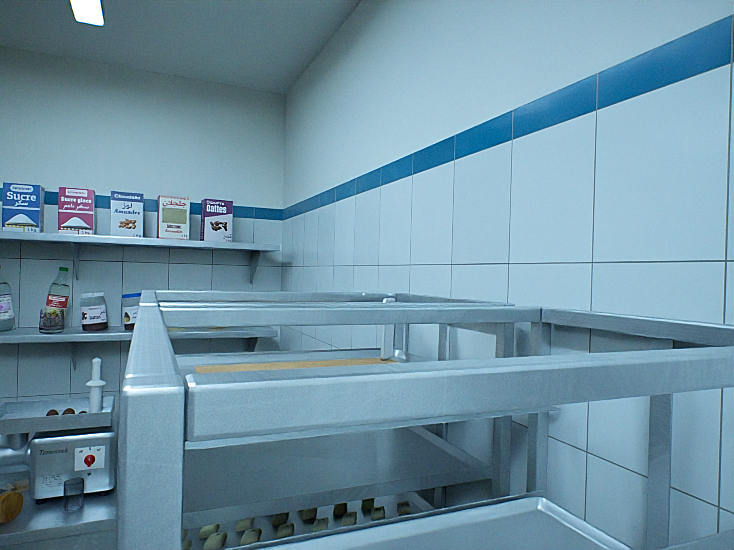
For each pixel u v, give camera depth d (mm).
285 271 2557
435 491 1154
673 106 678
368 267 1600
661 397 656
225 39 2024
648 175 710
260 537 1024
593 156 799
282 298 1207
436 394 254
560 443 848
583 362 294
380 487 858
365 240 1627
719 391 616
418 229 1310
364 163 1649
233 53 2152
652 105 707
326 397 231
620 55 757
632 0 740
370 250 1589
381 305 827
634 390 310
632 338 727
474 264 1082
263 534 1036
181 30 1957
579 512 808
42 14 1862
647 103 714
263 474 933
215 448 1062
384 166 1508
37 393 2210
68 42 2089
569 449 830
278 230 2624
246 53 2149
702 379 335
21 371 2186
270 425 220
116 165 2321
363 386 238
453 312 773
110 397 2180
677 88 674
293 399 224
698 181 645
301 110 2355
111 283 2320
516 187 964
